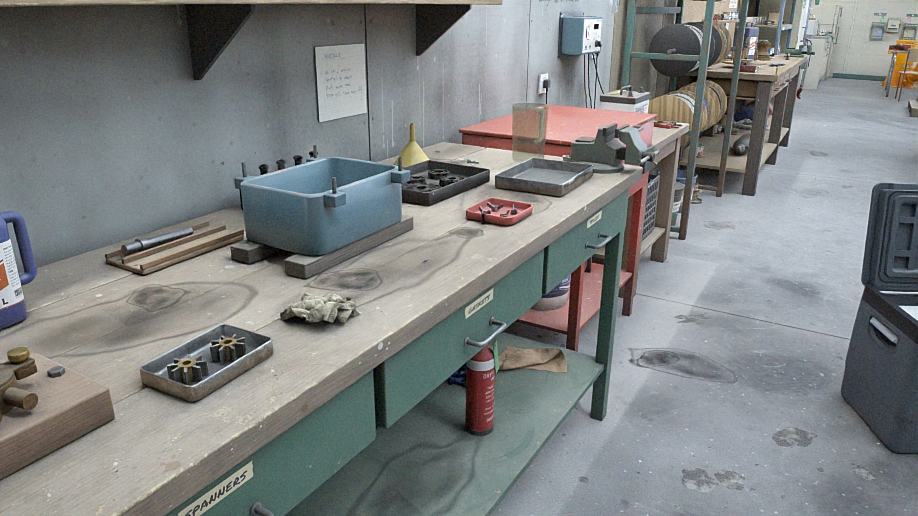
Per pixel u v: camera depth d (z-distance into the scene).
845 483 2.017
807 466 2.094
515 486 2.006
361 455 1.787
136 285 1.171
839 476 2.048
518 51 2.841
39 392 0.761
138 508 0.665
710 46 4.155
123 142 1.377
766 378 2.596
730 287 3.438
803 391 2.508
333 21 1.847
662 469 2.082
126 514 0.654
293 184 1.387
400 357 1.071
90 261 1.273
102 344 0.966
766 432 2.265
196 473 0.724
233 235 1.373
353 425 0.992
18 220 1.024
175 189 1.508
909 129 8.104
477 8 2.491
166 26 1.412
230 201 1.652
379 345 0.988
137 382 0.871
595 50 3.307
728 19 6.067
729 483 2.019
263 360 0.925
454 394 2.072
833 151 6.751
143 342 0.974
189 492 0.720
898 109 9.750
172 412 0.807
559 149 2.270
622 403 2.430
